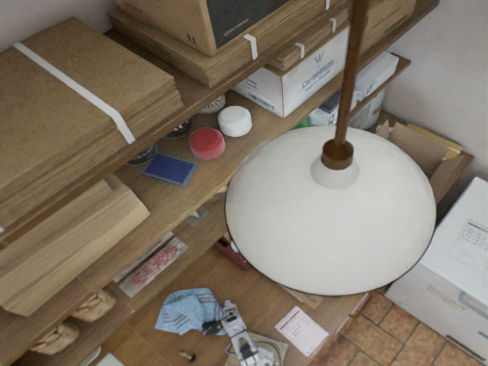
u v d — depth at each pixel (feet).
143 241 3.158
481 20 5.018
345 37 3.960
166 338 5.017
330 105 5.116
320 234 2.087
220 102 3.949
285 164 2.291
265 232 2.169
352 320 7.691
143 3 2.613
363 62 4.445
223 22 2.489
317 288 2.126
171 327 5.049
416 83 6.439
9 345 2.686
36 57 2.480
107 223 2.900
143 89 2.322
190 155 3.669
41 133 2.120
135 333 5.050
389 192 2.204
